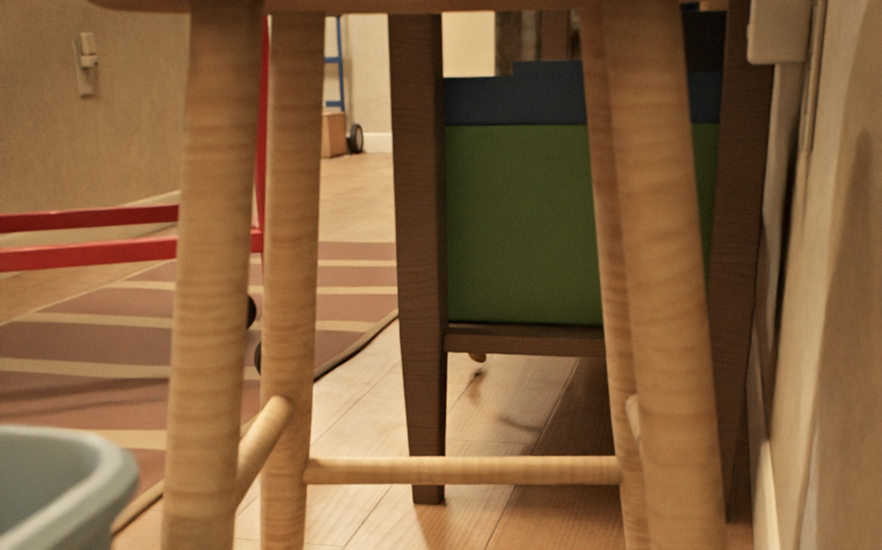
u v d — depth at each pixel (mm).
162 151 2971
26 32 2362
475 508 1103
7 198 2339
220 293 468
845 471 470
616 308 659
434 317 1034
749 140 915
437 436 1083
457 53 4911
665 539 488
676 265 453
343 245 2607
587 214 1020
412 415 1080
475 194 1036
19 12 2334
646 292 459
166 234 2886
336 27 4870
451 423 1358
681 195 447
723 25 1818
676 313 458
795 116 984
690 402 468
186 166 458
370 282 2185
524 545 1018
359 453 1263
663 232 449
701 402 469
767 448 998
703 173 984
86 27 2580
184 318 472
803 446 673
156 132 2932
